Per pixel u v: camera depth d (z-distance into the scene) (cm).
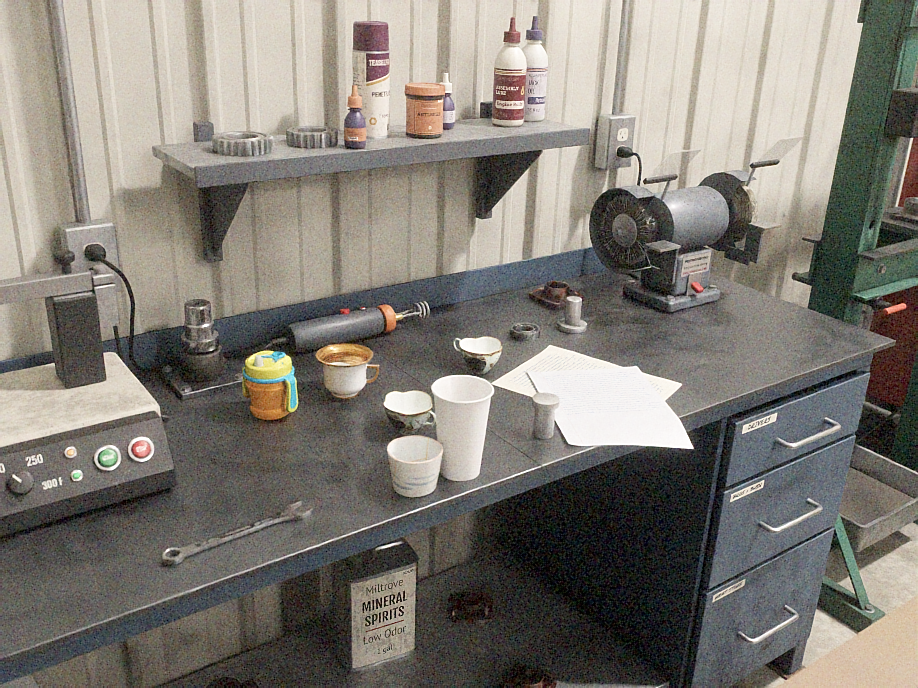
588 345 182.4
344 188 179.7
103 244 151.8
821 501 198.2
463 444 130.6
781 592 201.9
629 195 191.1
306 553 117.5
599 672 195.9
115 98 151.2
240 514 124.0
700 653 189.9
